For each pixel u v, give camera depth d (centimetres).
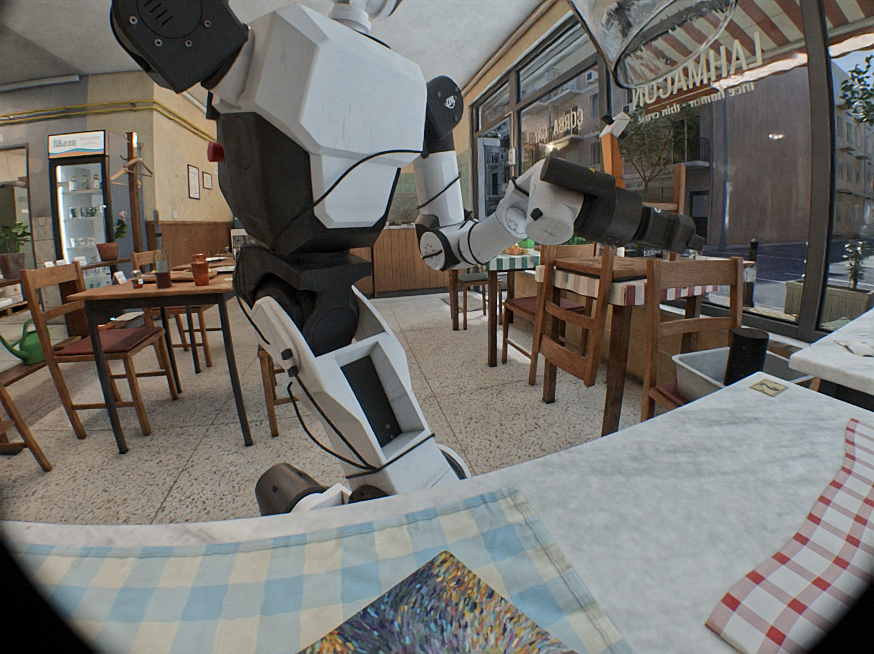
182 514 89.4
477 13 252.9
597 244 180.1
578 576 17.3
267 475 73.3
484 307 337.9
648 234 42.5
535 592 16.5
